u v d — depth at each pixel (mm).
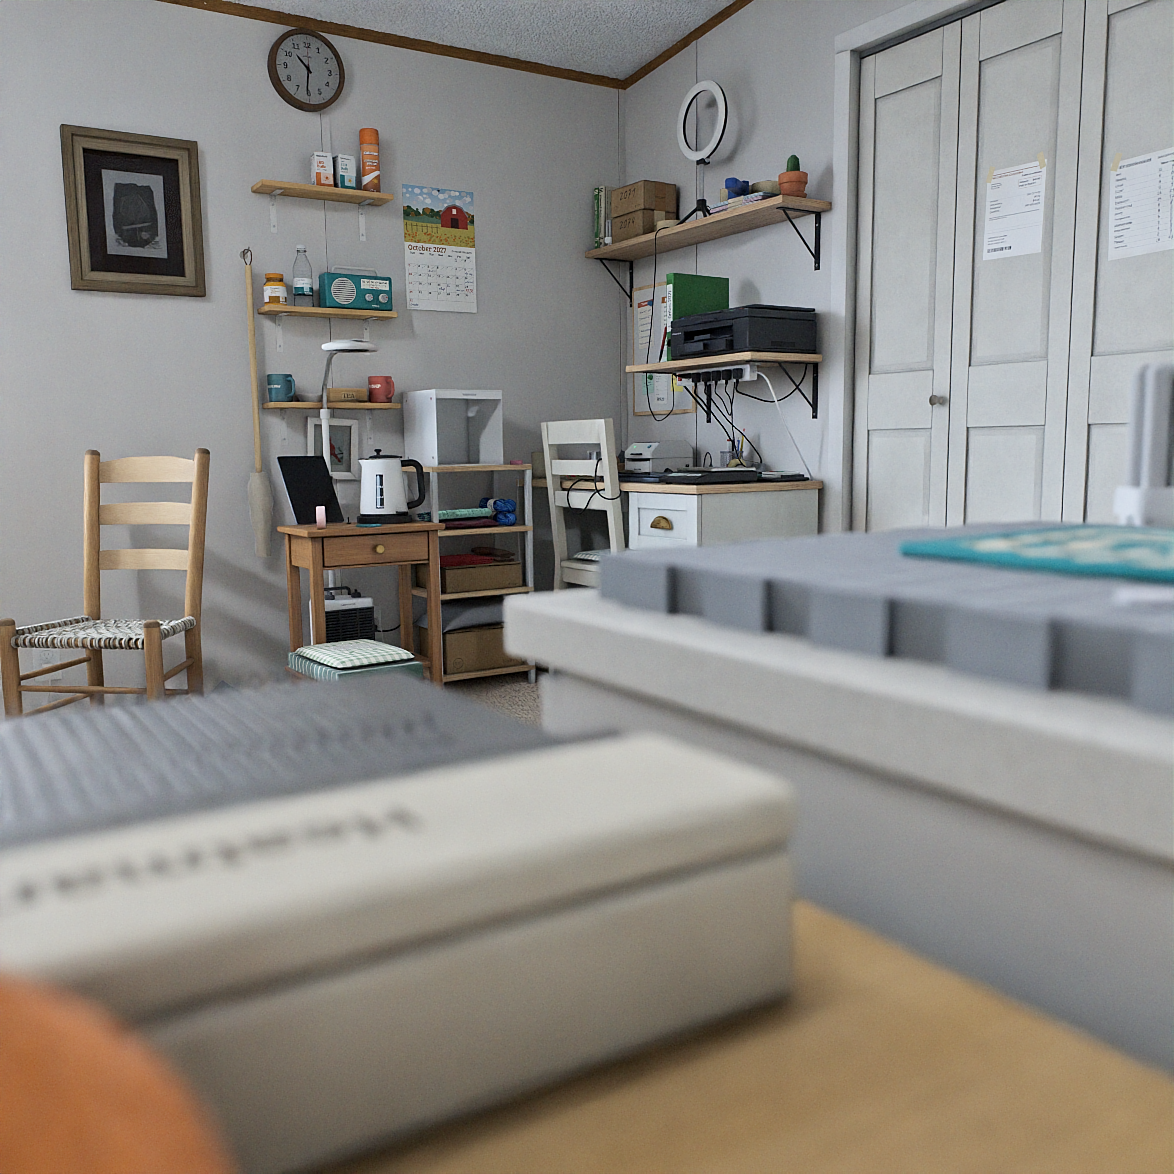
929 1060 220
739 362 3459
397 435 3938
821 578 363
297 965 181
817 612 343
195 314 3526
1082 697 272
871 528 3446
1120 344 2708
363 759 295
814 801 321
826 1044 227
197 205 3454
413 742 312
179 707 359
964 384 3105
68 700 3059
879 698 291
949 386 3150
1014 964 267
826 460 3534
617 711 407
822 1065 219
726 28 3764
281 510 3743
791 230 3581
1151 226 2617
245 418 3645
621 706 404
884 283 3320
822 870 321
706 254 3953
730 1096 209
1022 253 2915
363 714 346
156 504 3159
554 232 4190
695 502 3281
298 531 3357
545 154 4134
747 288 3783
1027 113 2869
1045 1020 235
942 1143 194
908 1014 238
